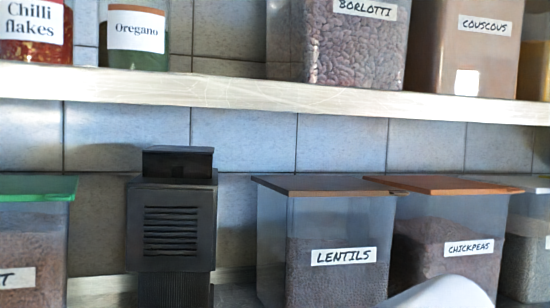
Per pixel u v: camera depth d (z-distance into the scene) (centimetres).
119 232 79.6
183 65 80.6
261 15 84.5
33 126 73.5
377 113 59.9
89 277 77.1
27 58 50.8
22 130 73.0
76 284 76.5
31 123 73.4
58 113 74.5
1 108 71.7
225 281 85.4
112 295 77.4
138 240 54.1
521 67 81.2
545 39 108.7
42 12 50.7
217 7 81.6
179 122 81.3
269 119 87.0
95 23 75.1
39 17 50.6
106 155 77.7
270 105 54.8
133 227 53.9
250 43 84.3
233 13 82.7
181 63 80.4
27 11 50.1
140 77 49.4
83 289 76.9
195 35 80.8
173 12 79.1
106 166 77.9
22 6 49.9
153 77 49.9
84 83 47.6
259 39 84.8
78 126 75.8
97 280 77.5
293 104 55.8
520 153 109.5
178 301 57.6
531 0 86.7
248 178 86.7
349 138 93.3
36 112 73.4
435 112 63.1
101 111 76.7
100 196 78.0
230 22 82.7
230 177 85.5
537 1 87.2
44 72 46.2
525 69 80.4
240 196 86.5
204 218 54.8
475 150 104.7
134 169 79.5
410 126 98.1
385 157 96.7
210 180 60.2
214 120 83.4
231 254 87.1
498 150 107.1
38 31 50.7
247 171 86.5
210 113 83.1
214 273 84.5
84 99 47.8
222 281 85.2
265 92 54.4
